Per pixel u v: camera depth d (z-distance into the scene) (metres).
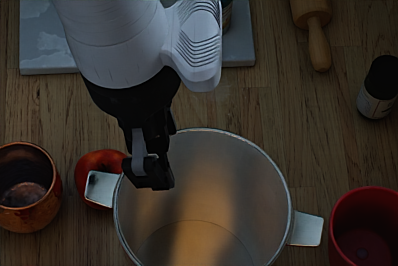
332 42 1.310
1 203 1.184
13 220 1.104
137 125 0.772
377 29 1.322
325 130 1.251
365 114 1.243
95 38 0.681
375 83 1.179
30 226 1.121
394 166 1.233
